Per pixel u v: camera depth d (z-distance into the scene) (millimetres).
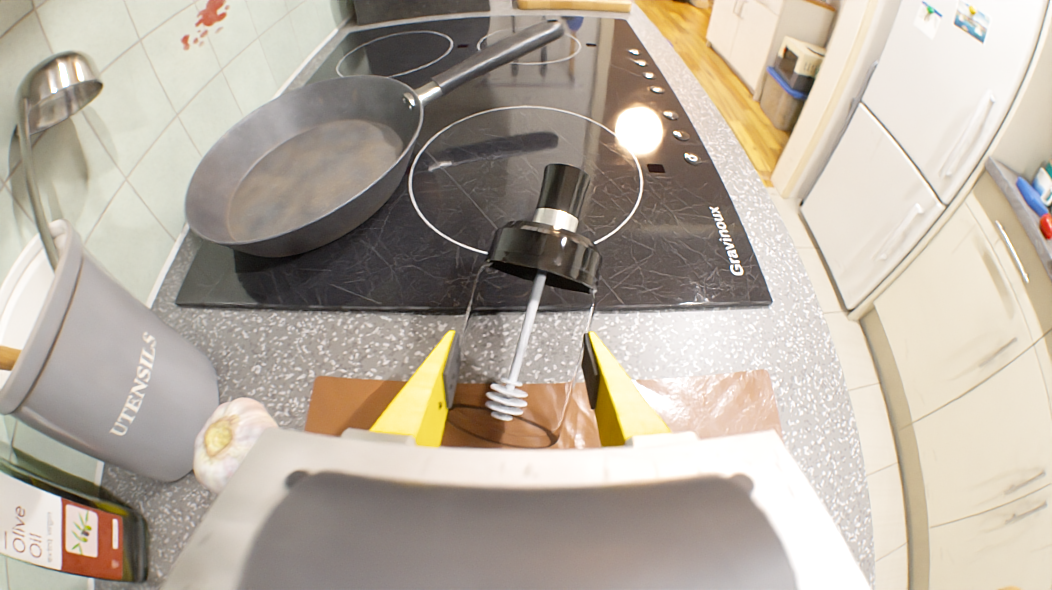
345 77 381
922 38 606
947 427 642
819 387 224
